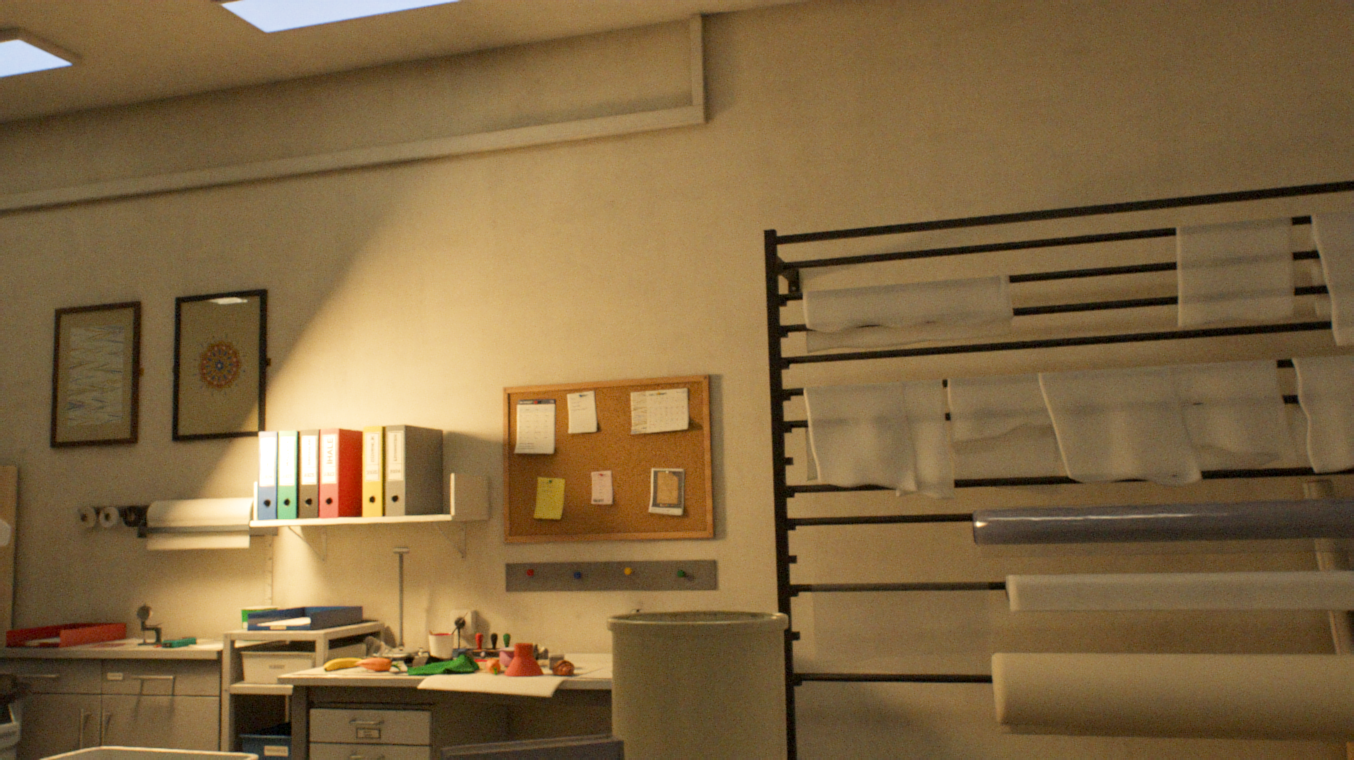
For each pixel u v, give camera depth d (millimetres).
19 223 5224
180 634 4760
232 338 4828
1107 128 3940
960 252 3677
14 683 4155
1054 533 3475
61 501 4998
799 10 4293
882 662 3963
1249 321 3752
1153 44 3926
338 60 4713
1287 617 3632
